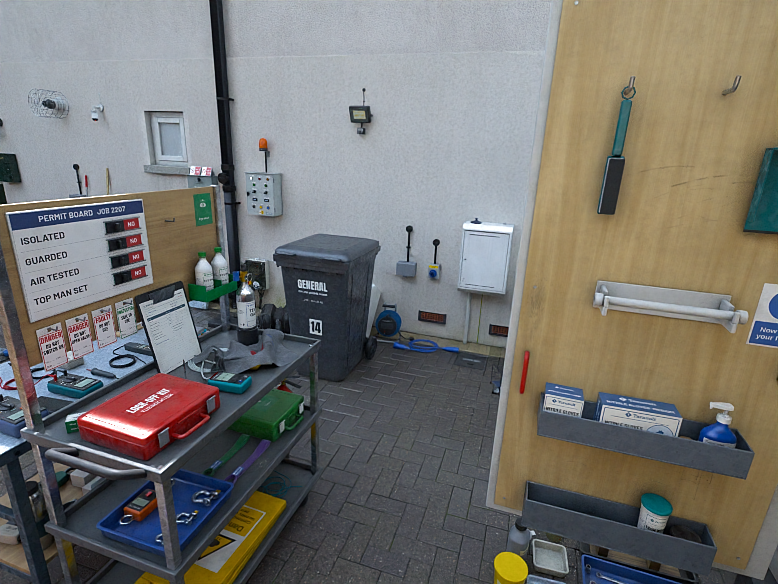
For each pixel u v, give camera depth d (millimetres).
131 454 1215
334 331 3170
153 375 1650
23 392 1236
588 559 1905
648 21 979
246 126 4253
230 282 1923
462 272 3778
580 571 1896
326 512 2149
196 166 4478
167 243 1671
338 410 2988
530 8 3269
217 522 1417
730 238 1046
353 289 3147
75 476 1861
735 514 1224
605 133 1065
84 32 4521
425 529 2073
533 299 1230
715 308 1092
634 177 1072
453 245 3946
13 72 4954
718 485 1216
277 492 2031
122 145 4767
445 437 2758
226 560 1633
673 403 1192
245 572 1618
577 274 1176
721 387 1144
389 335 4102
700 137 1009
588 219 1130
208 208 1857
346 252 2979
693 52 970
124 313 1525
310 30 3810
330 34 3768
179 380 1478
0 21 4813
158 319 1644
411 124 3769
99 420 1251
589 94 1053
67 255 1307
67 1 4481
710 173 1022
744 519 1220
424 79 3632
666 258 1100
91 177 5029
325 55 3830
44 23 4642
